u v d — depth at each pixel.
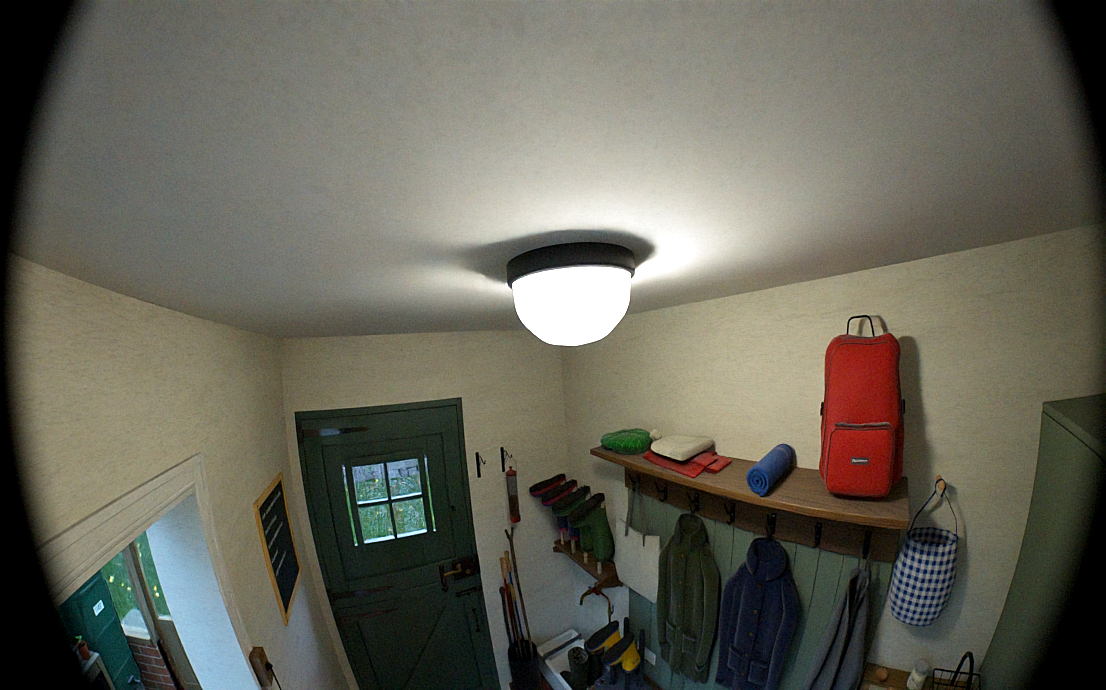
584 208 0.313
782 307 0.958
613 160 0.227
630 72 0.141
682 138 0.198
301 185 0.184
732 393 1.138
